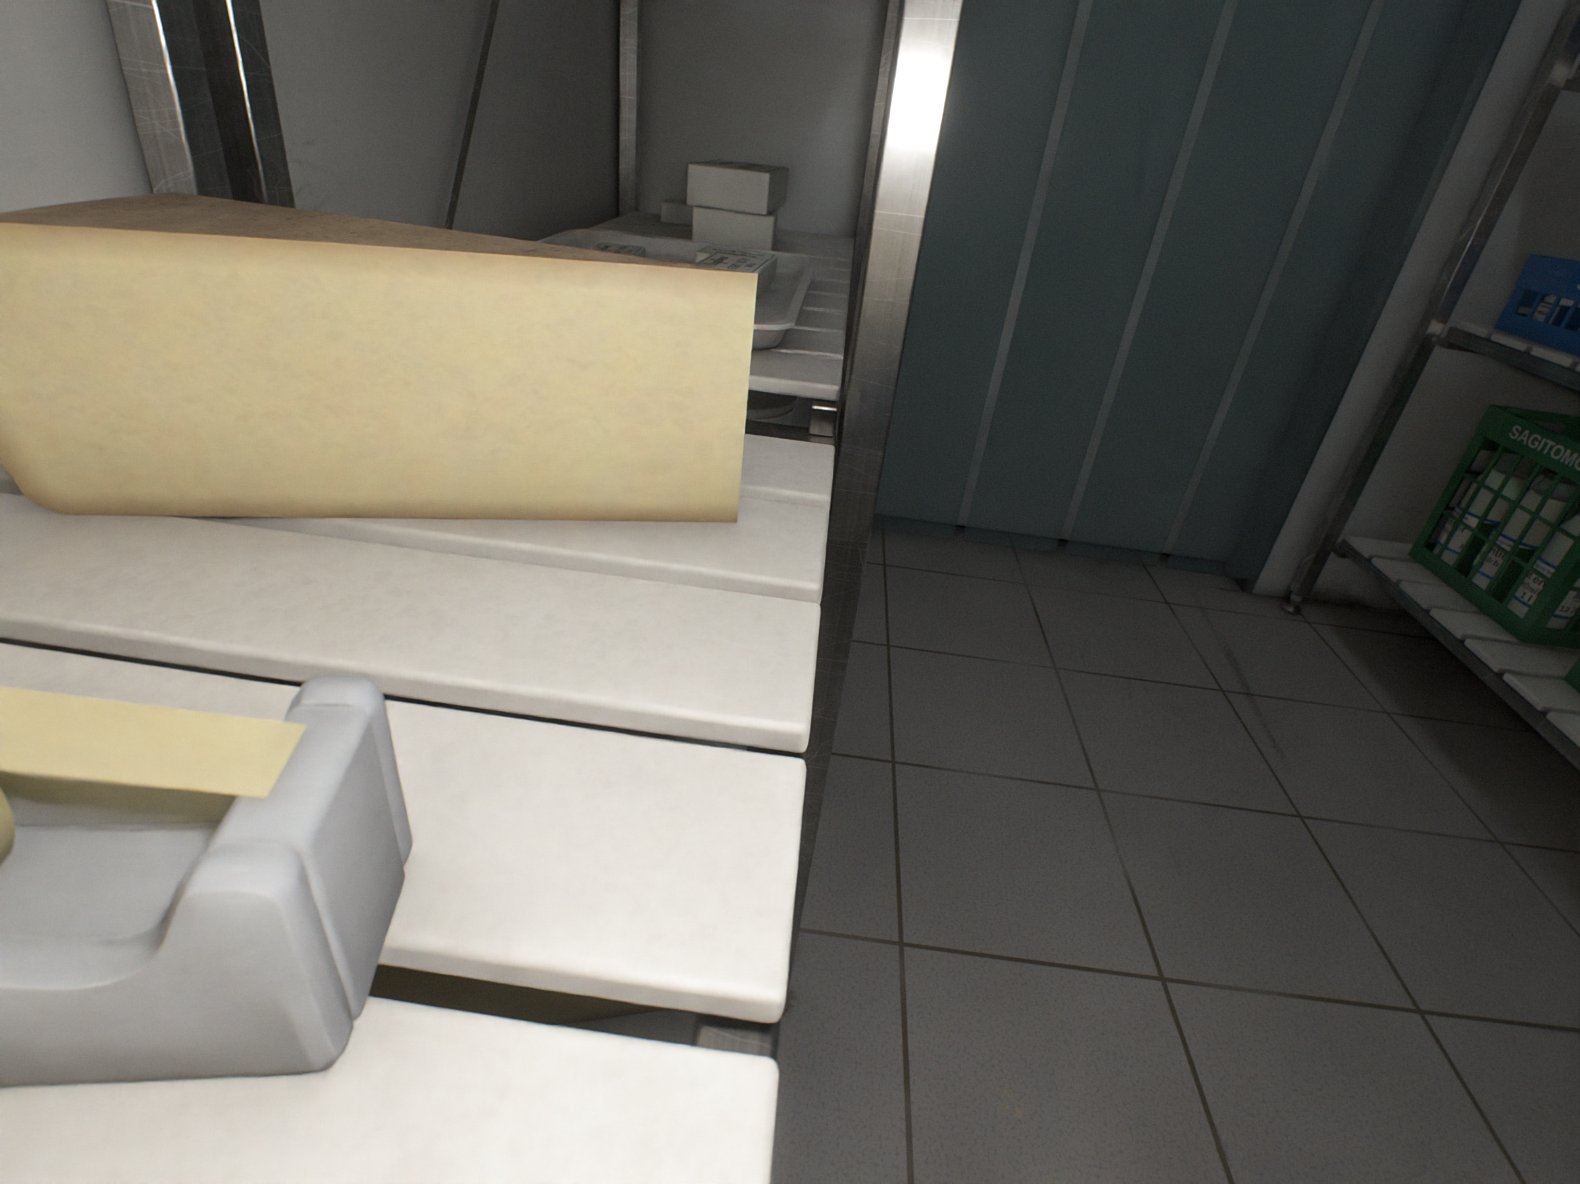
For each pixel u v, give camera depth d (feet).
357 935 0.514
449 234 1.068
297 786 0.465
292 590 0.951
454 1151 0.470
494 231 3.028
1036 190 4.866
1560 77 3.848
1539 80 3.903
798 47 4.273
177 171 1.467
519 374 1.057
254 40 1.564
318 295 0.964
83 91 1.338
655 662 0.907
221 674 1.883
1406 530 5.359
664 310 1.048
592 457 1.136
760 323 2.051
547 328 1.033
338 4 1.956
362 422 1.053
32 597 0.884
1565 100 4.074
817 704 1.981
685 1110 0.504
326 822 0.461
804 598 1.107
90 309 0.926
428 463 1.098
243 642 0.858
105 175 1.404
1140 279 5.068
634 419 1.118
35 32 1.241
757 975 0.590
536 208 3.401
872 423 1.605
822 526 1.254
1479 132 4.185
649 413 1.118
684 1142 0.488
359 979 0.518
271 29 1.748
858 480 1.670
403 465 1.093
